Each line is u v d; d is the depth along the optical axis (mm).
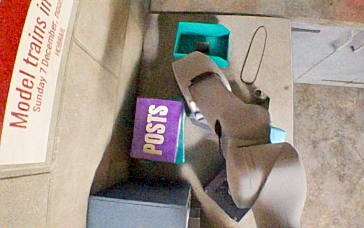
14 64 209
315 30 790
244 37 674
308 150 1434
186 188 544
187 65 416
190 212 513
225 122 266
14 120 215
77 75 338
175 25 695
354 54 939
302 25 772
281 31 669
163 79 671
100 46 408
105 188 471
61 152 308
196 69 405
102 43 415
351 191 1374
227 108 295
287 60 654
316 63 1087
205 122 512
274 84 646
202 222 604
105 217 382
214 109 317
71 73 321
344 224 1346
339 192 1379
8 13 192
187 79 401
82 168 370
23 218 232
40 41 245
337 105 1462
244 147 231
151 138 516
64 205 318
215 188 554
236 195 208
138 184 548
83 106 363
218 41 673
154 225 375
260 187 198
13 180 218
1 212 200
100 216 383
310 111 1470
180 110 522
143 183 569
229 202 551
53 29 266
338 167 1403
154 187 525
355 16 661
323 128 1447
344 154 1412
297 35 844
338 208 1364
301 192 193
